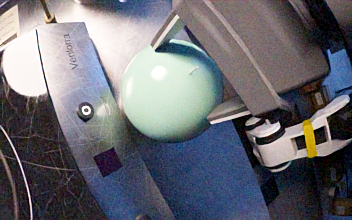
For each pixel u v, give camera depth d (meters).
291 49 0.083
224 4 0.092
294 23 0.072
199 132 0.195
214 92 0.181
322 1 0.053
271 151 0.664
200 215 0.262
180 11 0.110
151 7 0.307
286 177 1.421
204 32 0.109
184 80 0.165
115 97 0.261
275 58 0.092
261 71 0.102
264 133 0.694
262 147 0.692
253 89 0.111
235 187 0.288
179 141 0.199
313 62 0.077
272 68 0.097
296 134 0.586
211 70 0.181
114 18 0.283
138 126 0.192
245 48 0.100
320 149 0.530
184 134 0.186
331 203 1.355
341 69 2.260
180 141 0.200
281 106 0.105
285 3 0.068
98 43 0.267
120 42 0.278
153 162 0.259
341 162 1.211
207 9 0.098
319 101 1.359
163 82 0.164
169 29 0.141
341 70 2.251
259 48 0.095
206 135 0.290
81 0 0.255
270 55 0.093
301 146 0.627
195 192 0.268
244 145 1.145
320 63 0.075
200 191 0.270
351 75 2.449
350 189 1.563
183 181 0.266
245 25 0.093
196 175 0.274
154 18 0.304
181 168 0.269
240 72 0.110
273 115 0.120
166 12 0.313
